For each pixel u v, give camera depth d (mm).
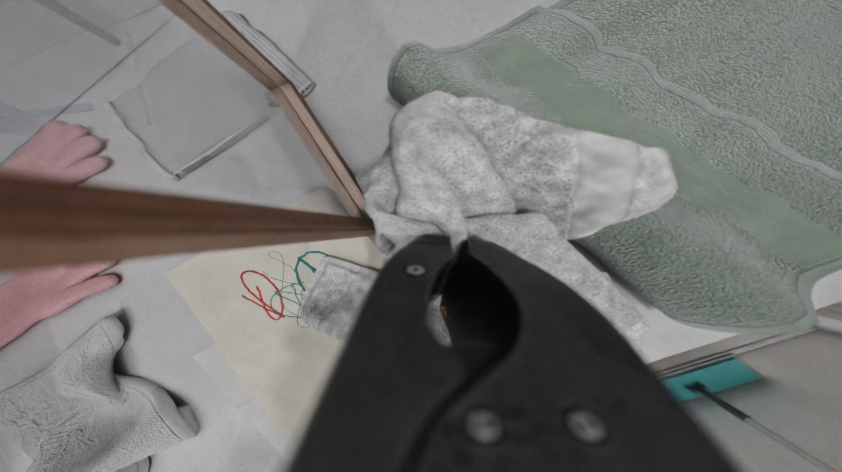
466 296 90
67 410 213
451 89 115
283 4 185
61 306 217
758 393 633
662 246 99
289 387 177
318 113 177
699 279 97
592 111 126
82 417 197
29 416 209
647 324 105
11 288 230
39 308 218
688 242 97
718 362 678
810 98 115
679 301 106
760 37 118
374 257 165
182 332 201
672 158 120
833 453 484
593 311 54
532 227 107
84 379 185
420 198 92
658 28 127
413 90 127
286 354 177
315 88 178
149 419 183
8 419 206
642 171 81
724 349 776
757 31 119
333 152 158
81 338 197
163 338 205
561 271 108
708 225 108
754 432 566
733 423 598
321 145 160
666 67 128
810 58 114
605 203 92
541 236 107
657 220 99
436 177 90
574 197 98
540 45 129
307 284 175
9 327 227
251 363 183
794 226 109
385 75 167
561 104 129
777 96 117
